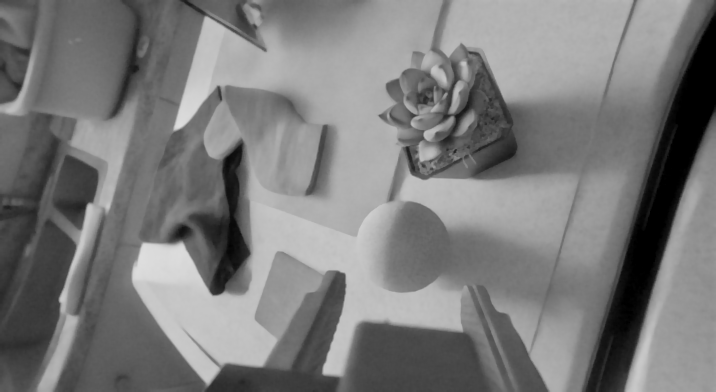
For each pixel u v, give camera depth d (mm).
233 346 470
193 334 528
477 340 172
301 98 460
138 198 999
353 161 392
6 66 932
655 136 251
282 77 490
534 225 279
